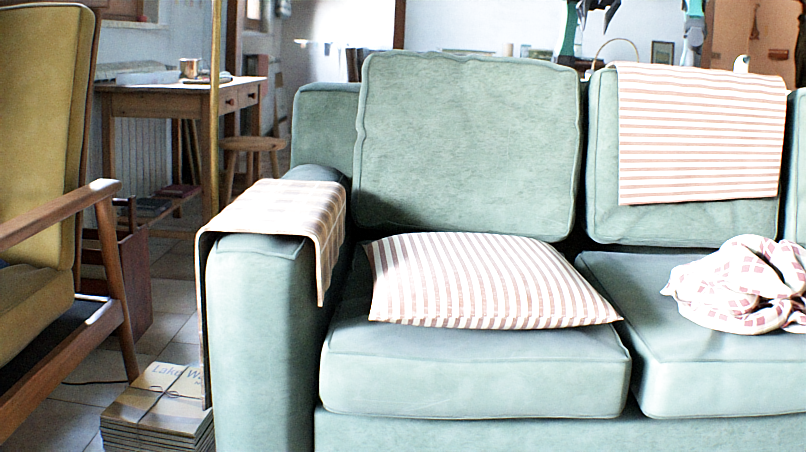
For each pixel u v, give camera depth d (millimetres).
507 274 1112
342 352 1046
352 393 1045
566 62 2479
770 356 1065
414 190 1505
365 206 1508
